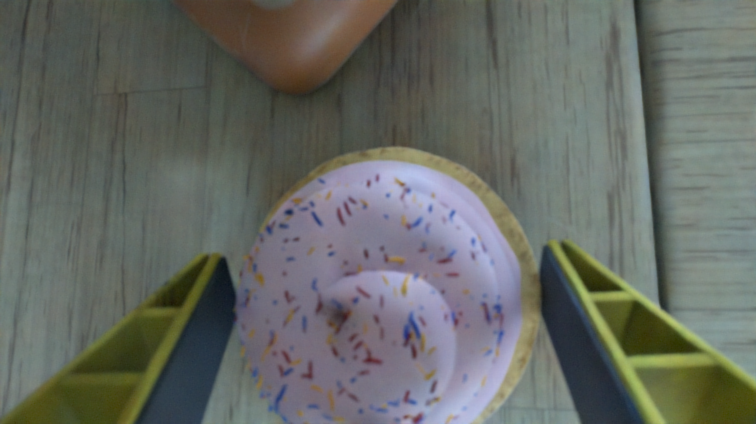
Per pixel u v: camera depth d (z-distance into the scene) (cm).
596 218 12.4
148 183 14.8
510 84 13.2
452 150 13.3
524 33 13.4
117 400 6.7
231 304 9.6
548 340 12.1
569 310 7.9
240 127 14.5
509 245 9.6
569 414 11.8
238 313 9.0
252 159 14.3
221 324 9.0
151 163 14.8
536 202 12.7
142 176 14.8
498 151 13.0
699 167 12.1
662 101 12.5
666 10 12.8
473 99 13.4
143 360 8.1
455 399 7.9
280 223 8.4
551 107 13.0
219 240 14.1
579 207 12.5
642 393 6.0
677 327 7.0
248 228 14.0
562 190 12.6
